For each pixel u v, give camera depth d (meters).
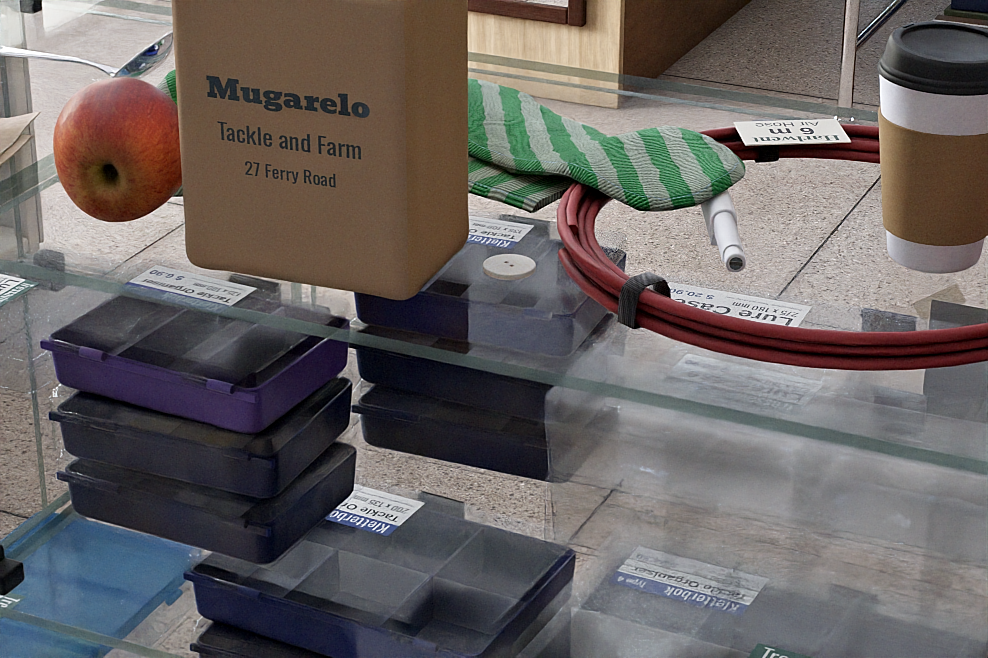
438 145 1.039
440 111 1.034
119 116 1.077
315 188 1.029
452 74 1.042
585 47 4.296
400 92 0.994
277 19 1.001
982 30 1.049
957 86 1.009
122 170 1.079
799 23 4.813
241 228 1.053
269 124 1.025
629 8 4.281
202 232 1.061
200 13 1.014
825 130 1.179
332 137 1.015
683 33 4.589
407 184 1.013
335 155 1.019
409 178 1.012
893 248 1.068
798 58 4.601
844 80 4.146
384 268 1.032
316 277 1.048
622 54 4.286
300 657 1.366
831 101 4.365
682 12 4.560
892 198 1.053
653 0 4.393
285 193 1.036
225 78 1.023
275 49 1.008
